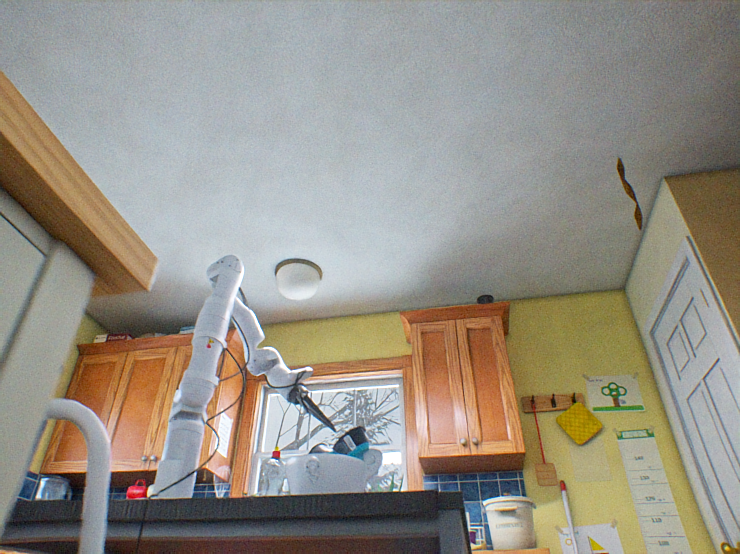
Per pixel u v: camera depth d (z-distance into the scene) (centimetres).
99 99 214.4
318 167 243.7
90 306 346.8
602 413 281.6
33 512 120.7
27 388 36.3
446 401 271.9
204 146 234.5
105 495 61.1
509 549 200.6
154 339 331.3
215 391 303.7
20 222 38.1
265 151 236.3
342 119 221.5
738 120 217.9
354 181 250.7
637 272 295.6
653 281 273.2
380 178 248.8
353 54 197.2
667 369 267.2
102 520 60.0
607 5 179.6
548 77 203.8
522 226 275.9
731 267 210.8
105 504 61.0
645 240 277.9
